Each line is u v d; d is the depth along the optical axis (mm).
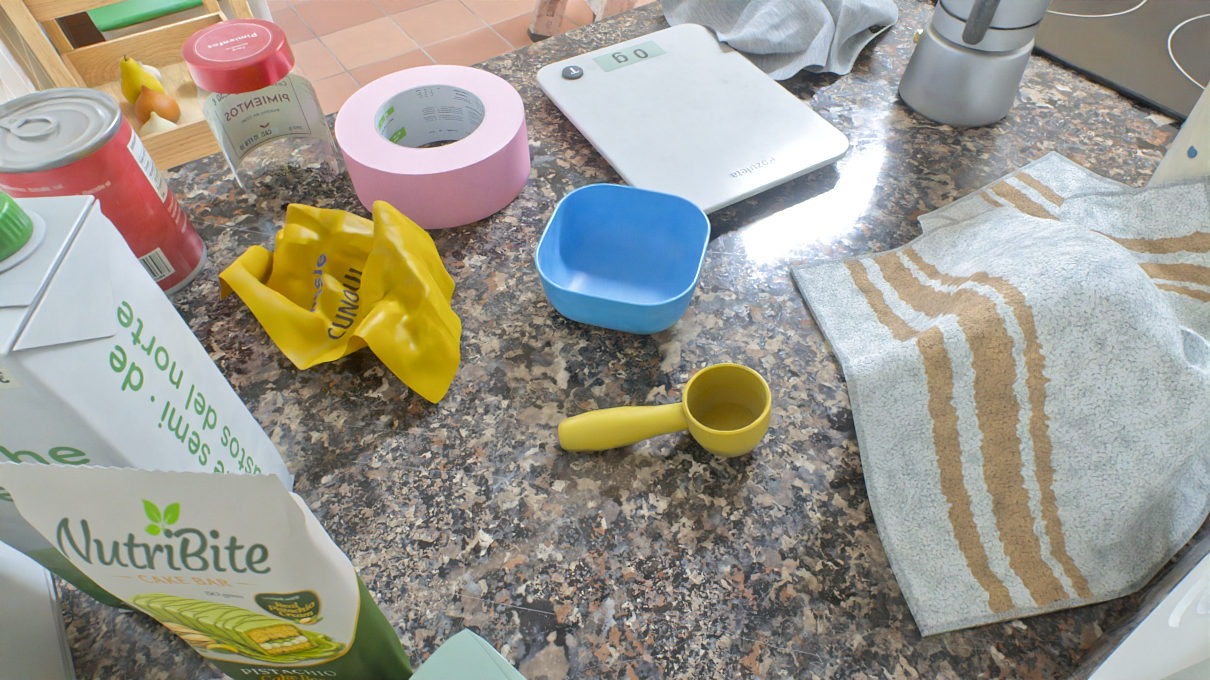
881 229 511
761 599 347
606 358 438
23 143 396
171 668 328
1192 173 458
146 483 185
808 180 545
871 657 331
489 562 358
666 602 346
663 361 437
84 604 346
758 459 395
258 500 187
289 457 395
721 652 332
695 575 354
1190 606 149
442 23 2469
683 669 327
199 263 482
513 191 525
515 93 532
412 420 410
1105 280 325
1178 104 595
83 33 2408
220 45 454
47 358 213
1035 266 346
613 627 338
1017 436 344
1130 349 319
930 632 334
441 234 507
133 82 1383
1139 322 319
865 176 548
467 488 383
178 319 283
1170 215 470
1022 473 351
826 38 616
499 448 399
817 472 390
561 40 671
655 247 486
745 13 667
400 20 2480
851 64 641
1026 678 326
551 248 456
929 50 568
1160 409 323
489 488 383
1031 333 329
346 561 241
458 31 2436
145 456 256
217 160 557
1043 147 570
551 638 335
